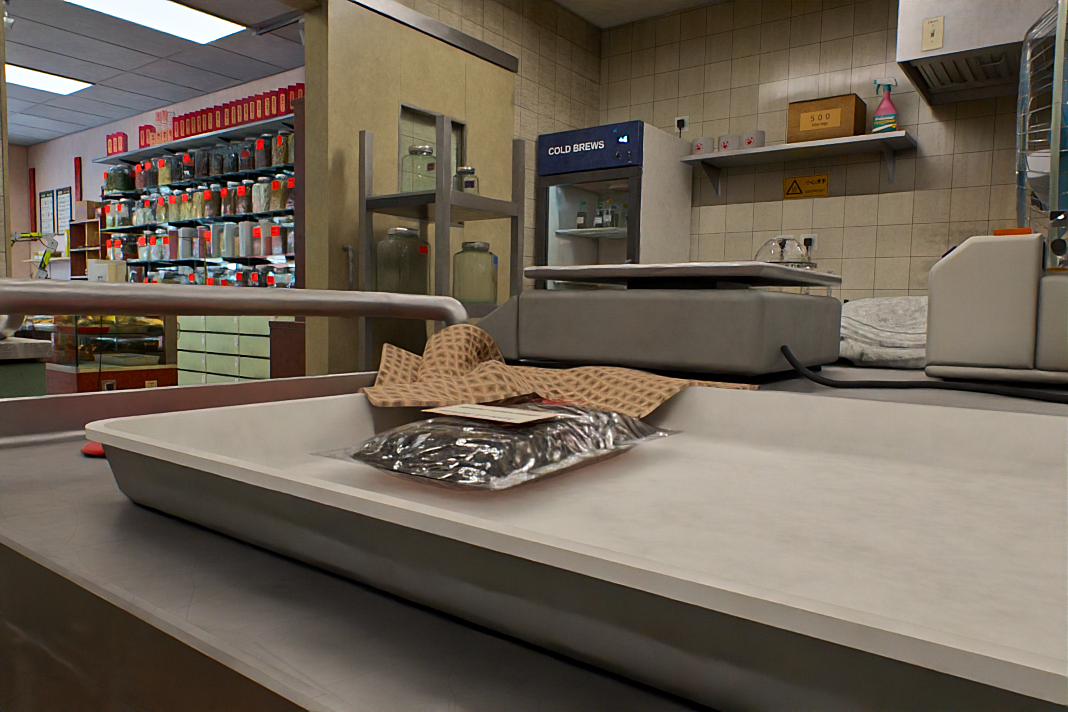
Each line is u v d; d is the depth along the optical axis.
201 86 6.684
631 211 3.566
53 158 9.016
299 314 0.587
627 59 4.280
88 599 0.134
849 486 0.322
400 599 0.193
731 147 3.754
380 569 0.188
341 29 2.814
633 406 0.456
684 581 0.129
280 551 0.219
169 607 0.185
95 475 0.323
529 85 3.845
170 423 0.305
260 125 5.908
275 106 5.794
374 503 0.176
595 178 3.678
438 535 0.170
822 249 3.682
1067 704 0.097
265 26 5.208
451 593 0.174
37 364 1.548
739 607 0.123
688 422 0.460
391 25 3.010
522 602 0.160
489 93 3.520
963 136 3.298
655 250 3.725
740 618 0.128
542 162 3.862
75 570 0.141
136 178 7.295
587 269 0.644
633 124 3.534
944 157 3.346
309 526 0.203
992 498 0.305
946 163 3.342
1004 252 0.597
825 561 0.223
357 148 2.908
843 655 0.118
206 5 4.861
